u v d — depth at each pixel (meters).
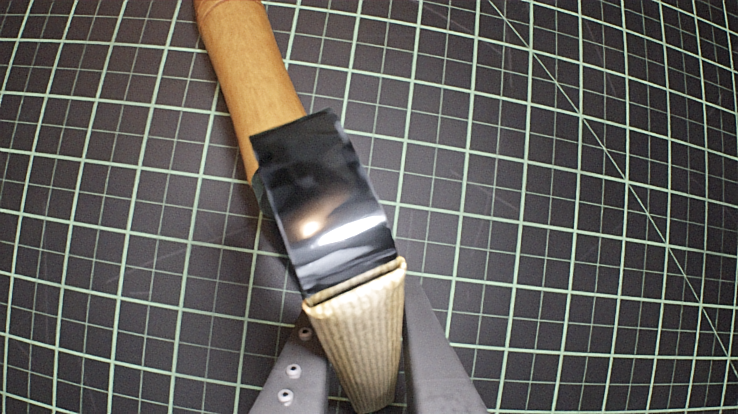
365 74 0.205
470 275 0.201
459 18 0.213
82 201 0.188
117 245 0.188
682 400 0.205
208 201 0.194
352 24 0.207
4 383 0.176
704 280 0.213
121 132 0.193
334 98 0.203
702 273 0.213
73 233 0.186
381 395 0.138
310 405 0.088
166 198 0.192
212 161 0.195
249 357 0.189
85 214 0.188
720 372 0.209
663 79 0.222
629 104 0.218
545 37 0.216
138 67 0.196
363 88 0.205
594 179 0.211
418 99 0.206
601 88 0.217
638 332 0.206
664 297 0.209
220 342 0.188
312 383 0.093
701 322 0.210
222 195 0.194
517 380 0.198
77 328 0.183
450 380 0.094
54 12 0.195
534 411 0.198
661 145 0.217
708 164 0.220
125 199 0.190
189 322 0.188
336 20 0.207
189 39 0.200
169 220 0.191
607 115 0.215
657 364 0.206
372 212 0.066
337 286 0.067
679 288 0.211
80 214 0.187
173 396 0.184
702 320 0.211
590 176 0.211
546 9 0.218
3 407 0.174
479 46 0.212
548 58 0.215
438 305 0.198
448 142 0.206
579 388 0.201
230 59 0.158
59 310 0.182
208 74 0.199
